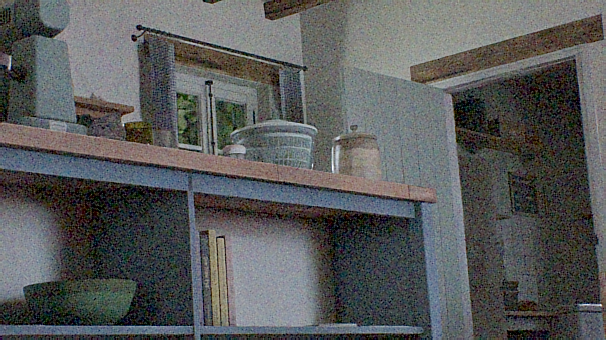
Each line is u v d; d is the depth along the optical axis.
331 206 3.453
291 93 7.640
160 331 2.883
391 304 3.832
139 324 3.094
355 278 3.936
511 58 6.896
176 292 3.017
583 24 6.619
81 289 2.798
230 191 3.144
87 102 5.721
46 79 2.768
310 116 7.855
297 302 3.836
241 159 3.153
